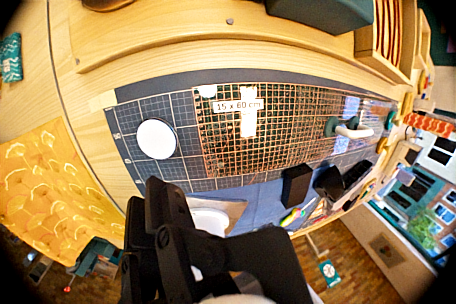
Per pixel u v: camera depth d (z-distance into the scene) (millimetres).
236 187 219
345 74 143
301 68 139
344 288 707
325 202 306
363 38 85
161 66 121
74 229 229
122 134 149
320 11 64
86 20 57
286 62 134
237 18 93
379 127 211
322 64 136
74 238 215
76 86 102
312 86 149
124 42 86
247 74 136
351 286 680
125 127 145
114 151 161
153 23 83
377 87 157
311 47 115
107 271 1009
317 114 171
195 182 203
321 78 144
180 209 59
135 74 119
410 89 163
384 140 223
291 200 220
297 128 179
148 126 145
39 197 135
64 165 154
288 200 218
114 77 114
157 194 60
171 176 192
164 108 143
